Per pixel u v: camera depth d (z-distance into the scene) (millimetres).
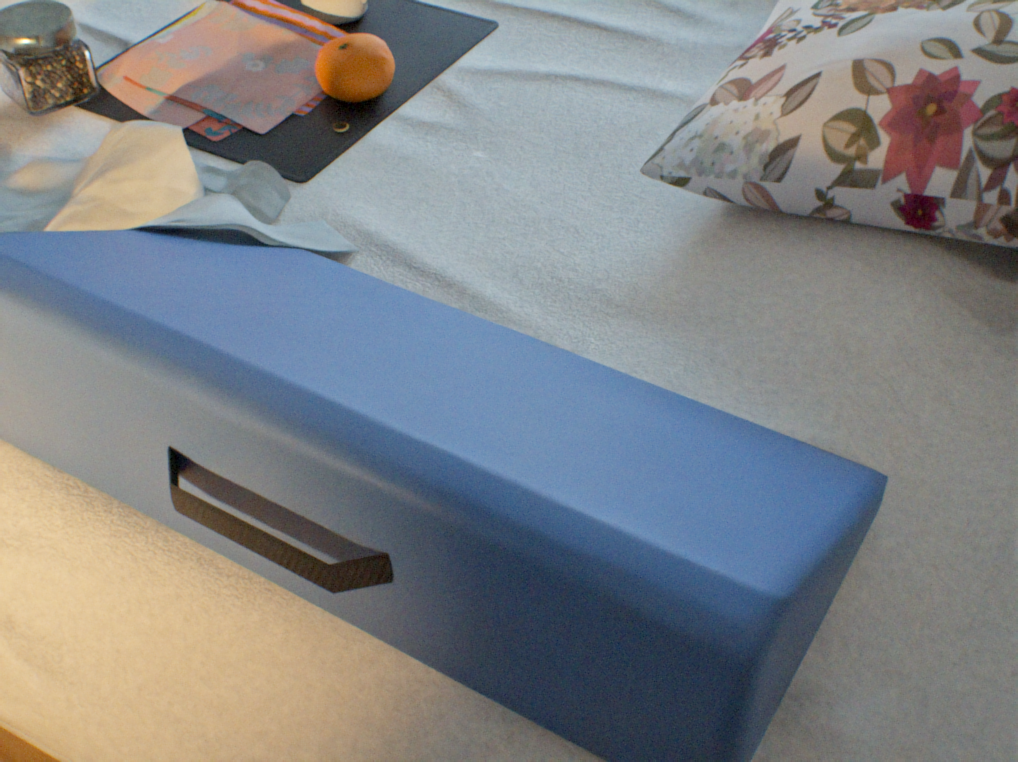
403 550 564
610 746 568
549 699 573
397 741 609
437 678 615
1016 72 815
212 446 604
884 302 837
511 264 908
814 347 798
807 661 638
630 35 1175
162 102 1072
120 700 683
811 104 862
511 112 1071
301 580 639
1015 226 828
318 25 1151
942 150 822
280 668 637
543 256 915
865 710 641
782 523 576
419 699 609
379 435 558
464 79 1114
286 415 569
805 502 616
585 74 1121
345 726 622
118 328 618
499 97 1090
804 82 872
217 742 658
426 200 970
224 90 1070
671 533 524
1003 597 701
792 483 640
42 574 698
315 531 599
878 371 793
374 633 630
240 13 1156
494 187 984
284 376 591
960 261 893
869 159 844
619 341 833
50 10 1050
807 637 600
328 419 566
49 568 696
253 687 645
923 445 777
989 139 809
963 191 826
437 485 535
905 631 684
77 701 695
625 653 515
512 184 987
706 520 551
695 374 789
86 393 645
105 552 682
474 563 537
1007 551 712
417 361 675
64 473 722
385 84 1064
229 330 641
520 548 515
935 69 834
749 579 497
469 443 567
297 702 635
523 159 1015
